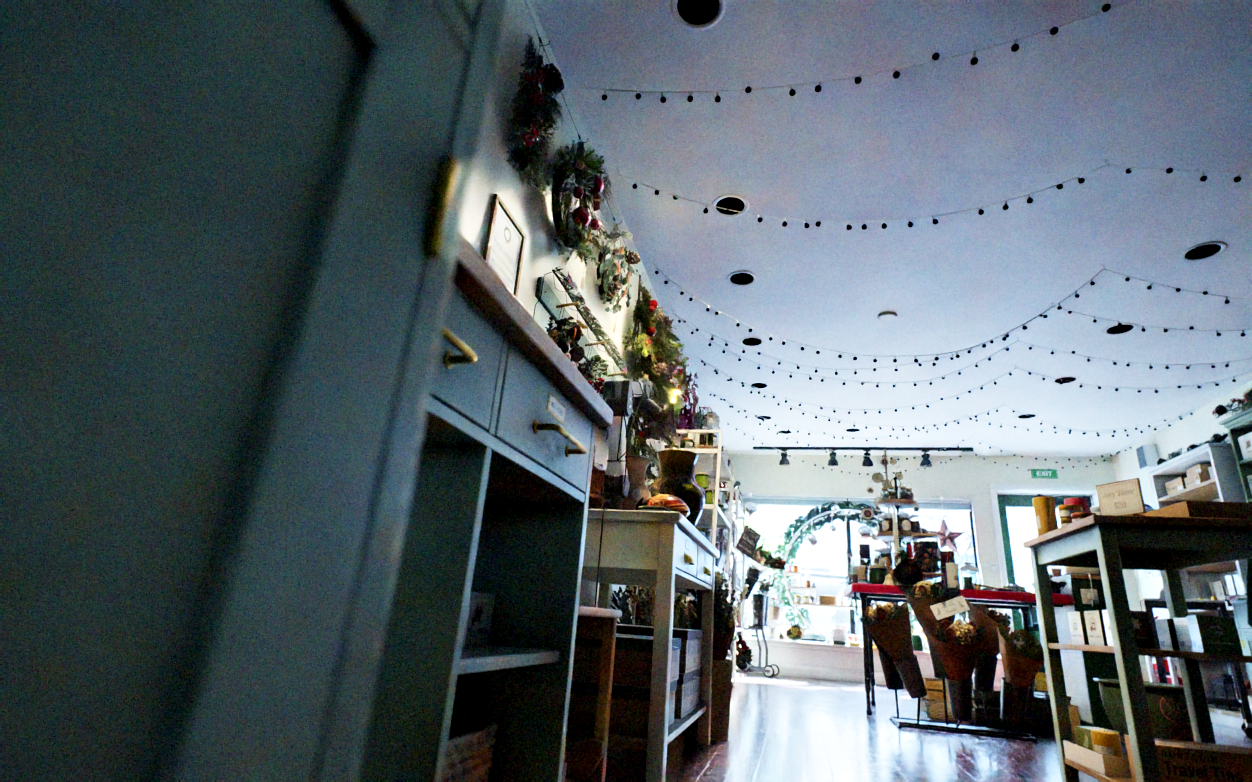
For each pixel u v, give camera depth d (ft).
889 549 13.900
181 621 0.554
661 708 5.390
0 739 0.427
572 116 8.467
